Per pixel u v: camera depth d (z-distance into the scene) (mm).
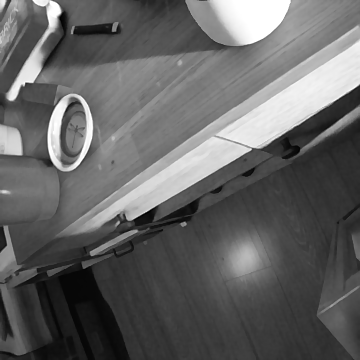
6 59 340
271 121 294
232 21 167
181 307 1183
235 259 1031
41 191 325
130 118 273
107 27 288
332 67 216
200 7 166
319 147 621
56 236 366
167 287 1228
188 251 1158
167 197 451
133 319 1368
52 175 346
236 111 212
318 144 573
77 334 1268
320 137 504
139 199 389
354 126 552
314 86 243
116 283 1435
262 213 969
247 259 1002
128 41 275
